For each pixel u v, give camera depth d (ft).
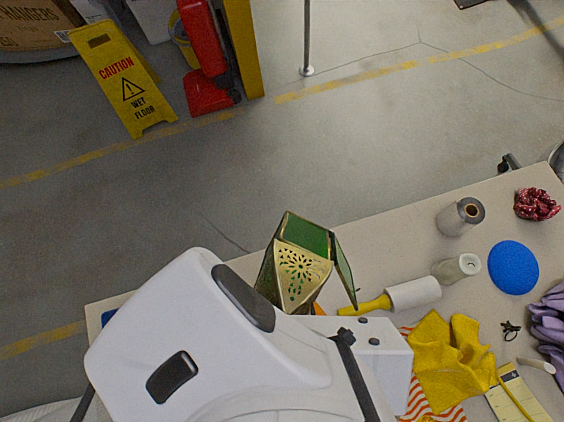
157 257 5.180
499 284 2.114
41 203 5.586
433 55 6.357
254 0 7.067
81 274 5.128
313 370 0.313
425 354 1.990
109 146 5.911
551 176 2.391
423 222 2.308
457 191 2.377
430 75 6.184
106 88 4.955
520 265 2.101
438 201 2.356
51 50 6.285
